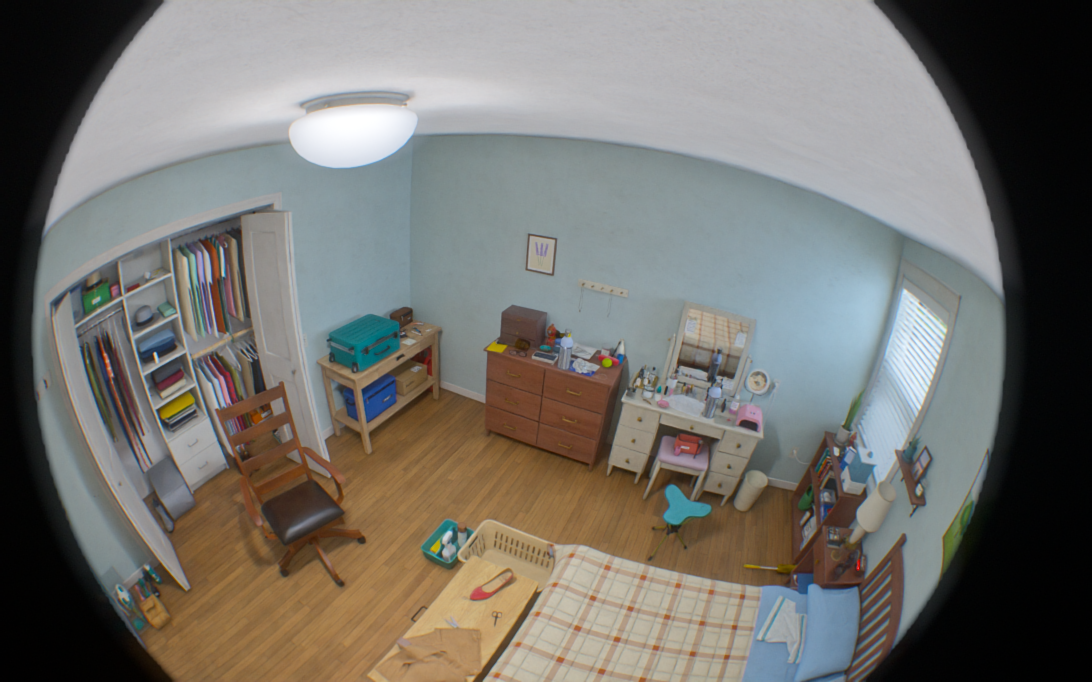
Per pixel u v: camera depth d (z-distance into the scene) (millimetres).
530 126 1817
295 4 185
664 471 3201
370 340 2911
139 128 330
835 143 465
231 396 2499
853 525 1723
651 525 2652
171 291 1994
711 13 199
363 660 1493
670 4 207
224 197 1854
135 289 1598
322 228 2732
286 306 2230
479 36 371
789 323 2491
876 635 599
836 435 2288
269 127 1061
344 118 701
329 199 2704
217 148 1302
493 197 3206
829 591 1269
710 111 635
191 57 190
